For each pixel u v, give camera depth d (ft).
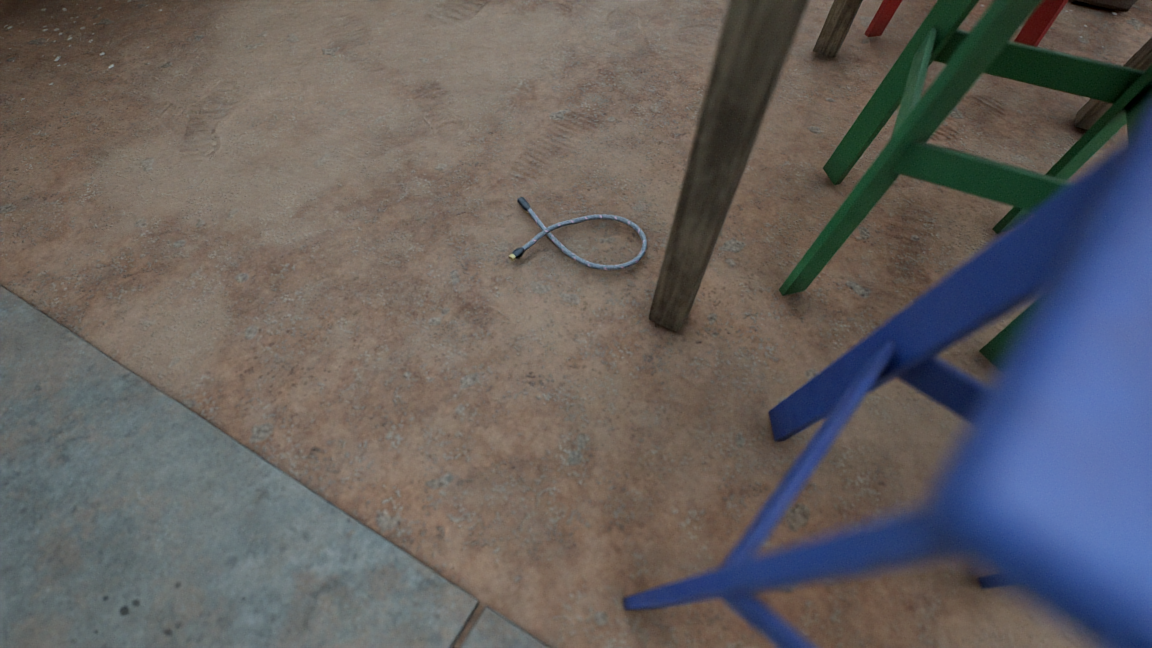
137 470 1.840
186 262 2.356
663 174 2.666
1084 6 3.523
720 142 1.343
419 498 1.823
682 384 2.056
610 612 1.645
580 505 1.814
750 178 2.654
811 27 3.374
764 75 1.155
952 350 2.142
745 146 1.319
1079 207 0.775
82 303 2.238
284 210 2.524
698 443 1.932
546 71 3.116
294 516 1.763
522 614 1.641
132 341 2.142
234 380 2.053
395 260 2.368
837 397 1.467
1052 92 3.034
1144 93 1.776
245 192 2.585
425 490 1.837
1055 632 1.626
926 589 1.685
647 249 2.409
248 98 2.971
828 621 1.637
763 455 1.910
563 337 2.163
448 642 1.577
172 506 1.777
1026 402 0.398
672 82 3.065
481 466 1.882
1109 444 0.365
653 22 3.396
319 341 2.147
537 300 2.259
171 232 2.448
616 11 3.463
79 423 1.929
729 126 1.294
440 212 2.522
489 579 1.692
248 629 1.591
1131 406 0.380
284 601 1.631
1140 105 1.769
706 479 1.864
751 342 2.156
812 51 3.235
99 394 1.990
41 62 3.144
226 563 1.686
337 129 2.835
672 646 1.599
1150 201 0.494
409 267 2.348
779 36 1.078
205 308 2.228
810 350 2.138
